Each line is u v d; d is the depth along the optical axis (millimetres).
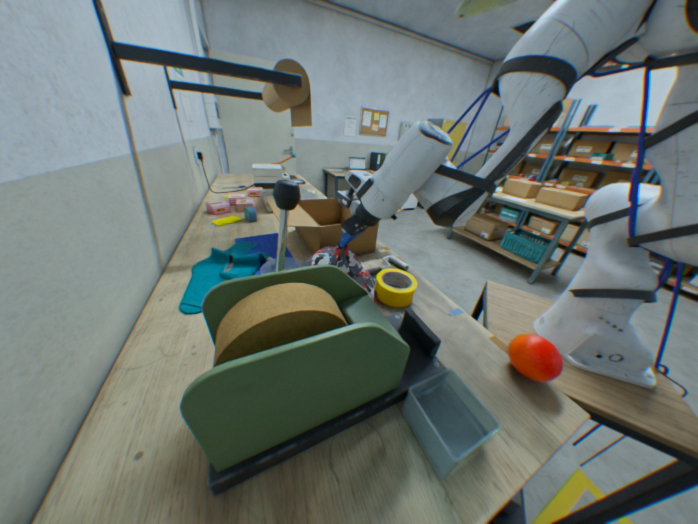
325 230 647
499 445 300
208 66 560
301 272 305
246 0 2476
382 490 252
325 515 232
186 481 245
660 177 346
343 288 354
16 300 232
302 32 2816
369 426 309
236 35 2575
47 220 282
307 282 318
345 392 269
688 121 305
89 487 234
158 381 340
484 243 2769
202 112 1574
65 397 270
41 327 255
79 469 245
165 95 821
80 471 244
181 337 414
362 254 767
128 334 412
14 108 258
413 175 364
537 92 313
